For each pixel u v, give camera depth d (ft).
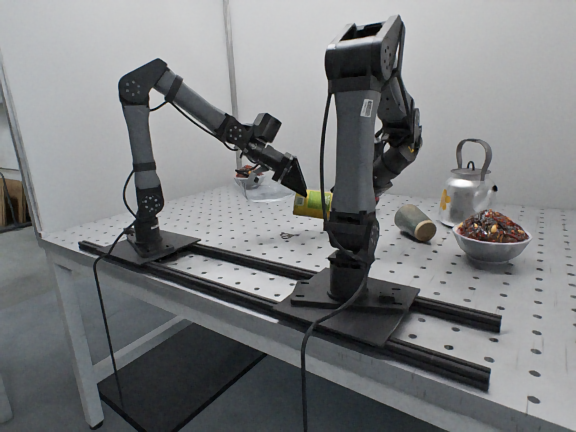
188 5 4.891
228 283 2.440
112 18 4.079
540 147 3.650
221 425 4.285
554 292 2.106
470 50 3.791
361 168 1.779
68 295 3.861
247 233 3.445
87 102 3.964
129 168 4.465
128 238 3.117
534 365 1.538
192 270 2.678
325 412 4.390
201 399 4.672
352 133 1.768
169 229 3.700
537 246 2.776
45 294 7.848
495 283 2.247
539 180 3.723
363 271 1.873
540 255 2.613
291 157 3.151
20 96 3.454
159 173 4.829
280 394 4.708
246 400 4.640
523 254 2.646
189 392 4.802
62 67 3.721
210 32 5.257
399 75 1.832
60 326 6.572
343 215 1.852
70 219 3.963
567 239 2.881
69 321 3.903
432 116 4.163
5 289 8.195
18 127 3.415
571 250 2.670
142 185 2.814
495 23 3.613
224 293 2.213
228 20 5.428
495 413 1.376
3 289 8.200
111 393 4.859
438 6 3.859
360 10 4.334
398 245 2.945
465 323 1.847
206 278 2.379
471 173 3.139
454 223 3.206
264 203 4.559
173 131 4.933
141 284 2.696
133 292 2.866
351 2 4.372
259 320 2.023
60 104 3.746
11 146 13.199
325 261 2.710
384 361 1.611
